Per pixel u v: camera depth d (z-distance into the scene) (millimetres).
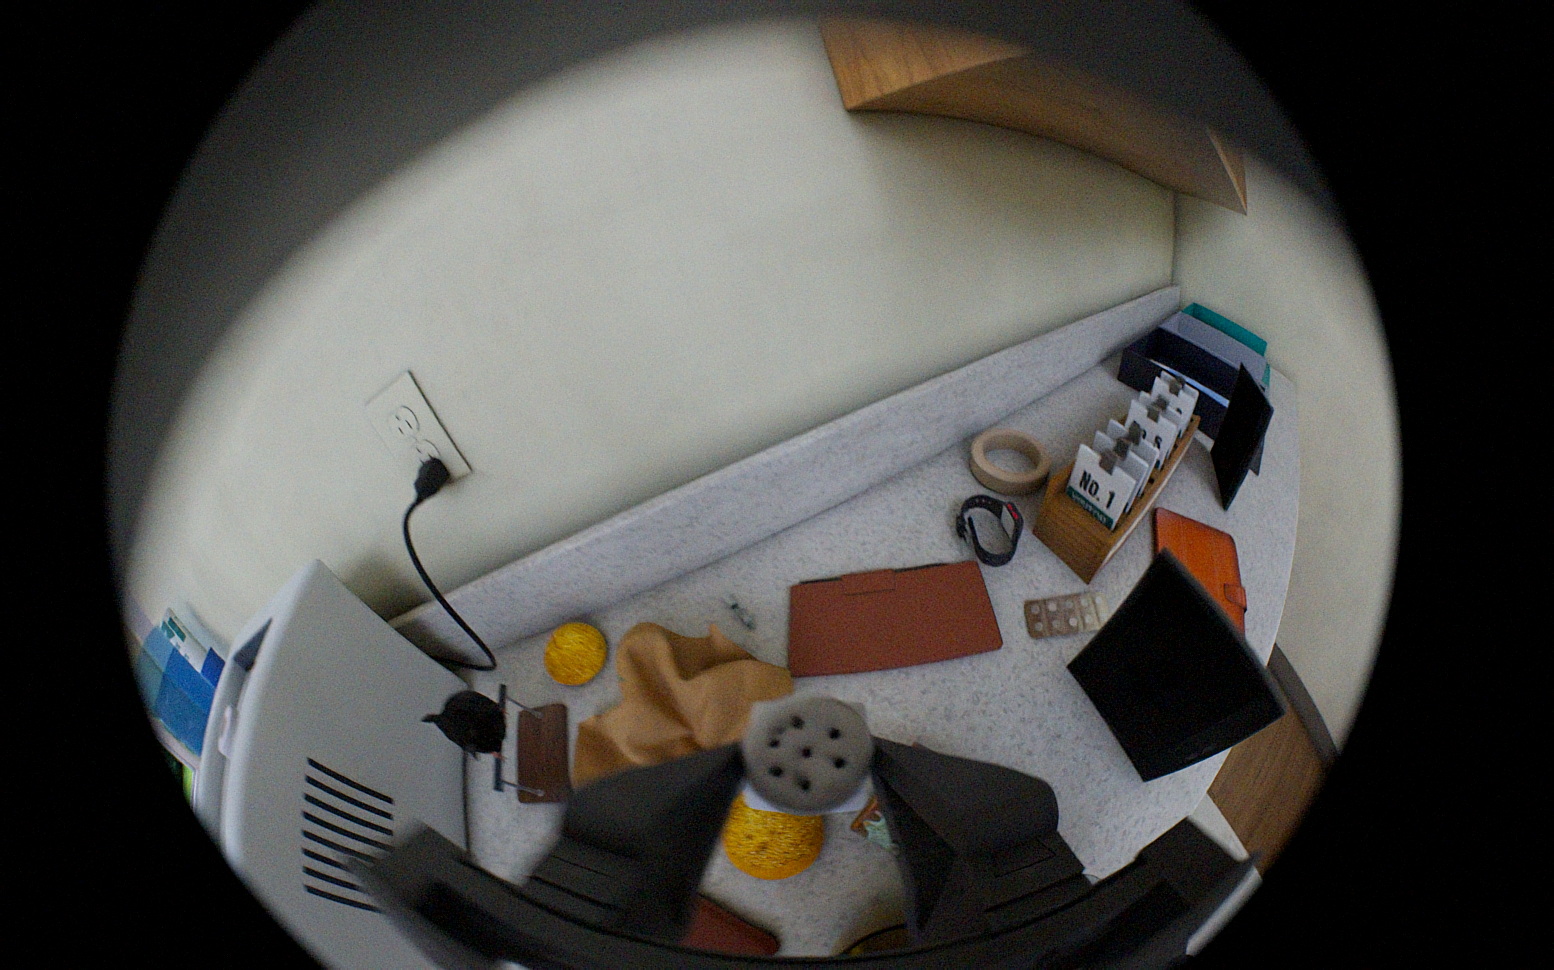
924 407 394
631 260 261
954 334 406
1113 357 503
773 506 395
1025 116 189
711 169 237
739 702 252
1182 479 271
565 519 366
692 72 180
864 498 425
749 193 258
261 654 89
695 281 288
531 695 318
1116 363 486
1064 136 229
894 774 76
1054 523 282
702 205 253
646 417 340
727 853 169
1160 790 90
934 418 409
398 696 215
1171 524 237
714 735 244
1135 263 460
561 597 365
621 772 66
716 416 365
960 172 287
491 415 283
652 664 290
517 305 246
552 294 253
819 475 393
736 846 167
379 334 200
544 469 330
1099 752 147
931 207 306
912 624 286
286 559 225
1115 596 231
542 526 361
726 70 185
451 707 192
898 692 253
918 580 316
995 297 395
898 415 386
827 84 209
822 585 342
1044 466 347
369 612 228
